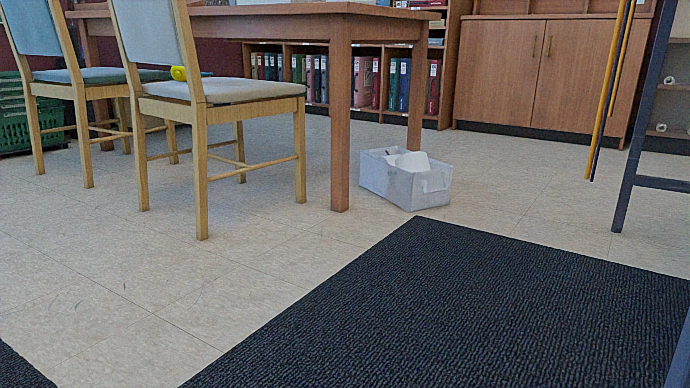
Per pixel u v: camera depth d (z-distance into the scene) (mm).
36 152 2122
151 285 1221
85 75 1906
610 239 1540
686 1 2654
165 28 1313
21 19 1849
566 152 2720
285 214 1719
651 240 1537
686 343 241
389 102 3497
